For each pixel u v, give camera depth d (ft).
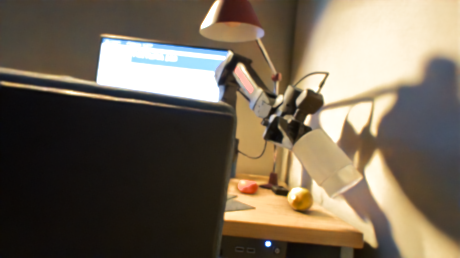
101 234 0.904
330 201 2.111
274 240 1.609
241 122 3.815
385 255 1.395
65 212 0.865
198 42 3.858
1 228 0.817
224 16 1.682
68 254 0.879
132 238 0.936
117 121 0.886
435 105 1.173
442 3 1.194
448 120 1.097
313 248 1.990
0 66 3.774
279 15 3.906
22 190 0.824
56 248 0.867
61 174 0.852
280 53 3.878
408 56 1.382
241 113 3.821
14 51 3.789
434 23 1.229
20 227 0.832
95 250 0.903
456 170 1.037
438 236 1.086
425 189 1.178
